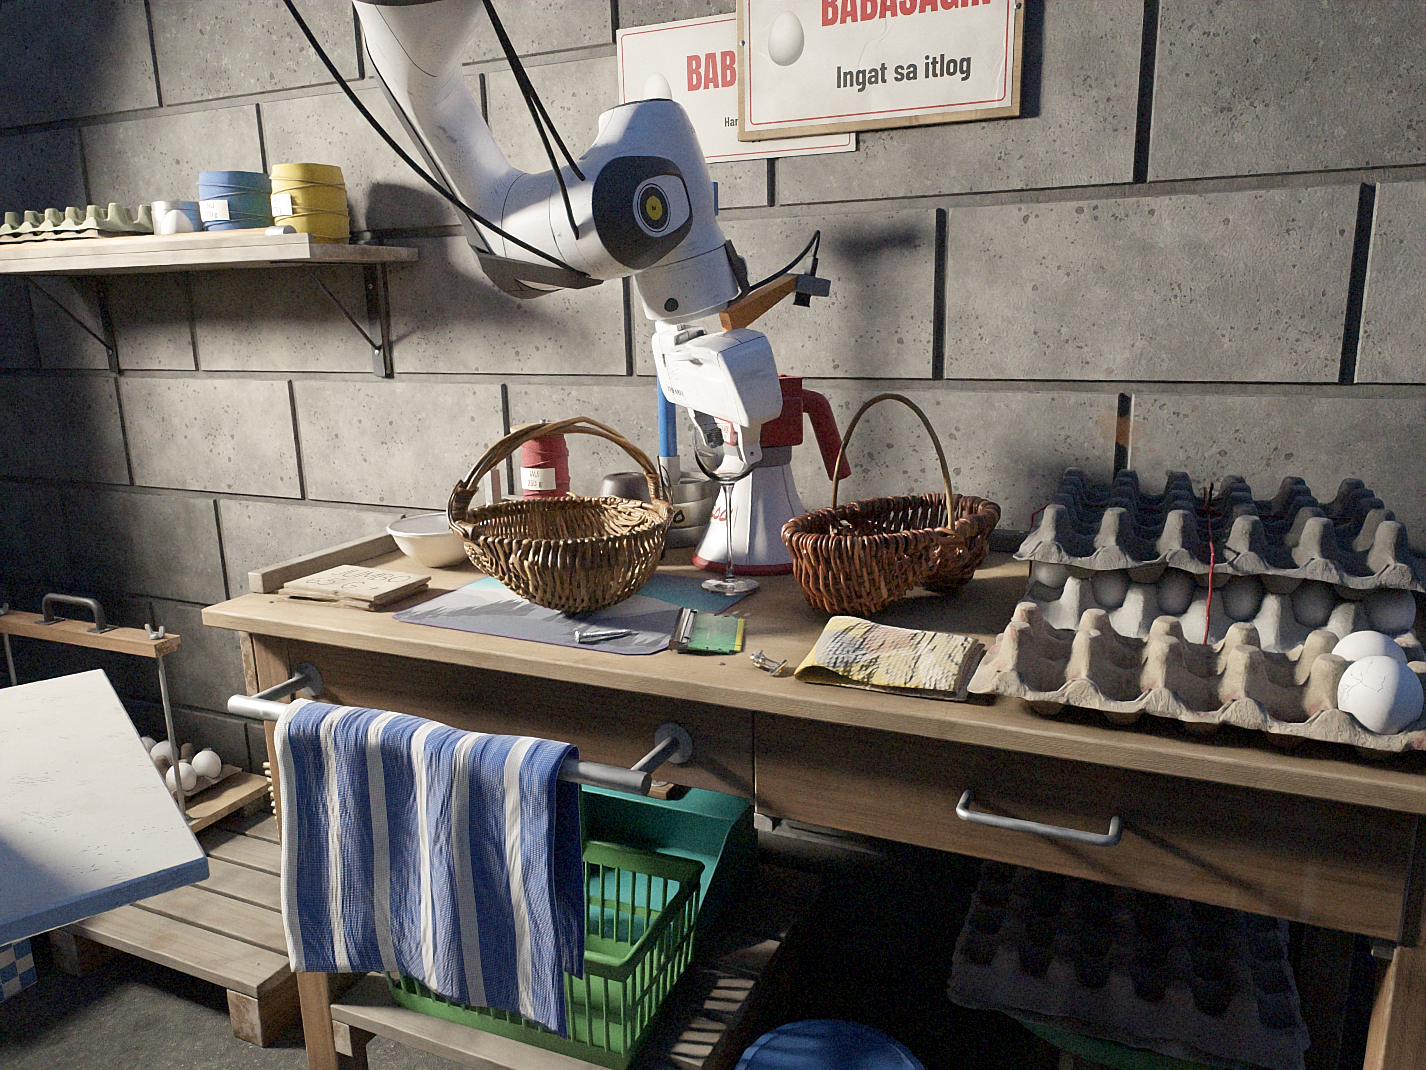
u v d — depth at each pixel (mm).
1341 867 652
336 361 1551
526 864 824
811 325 1230
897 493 1231
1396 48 944
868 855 1353
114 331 1741
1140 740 669
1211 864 685
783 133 1185
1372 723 617
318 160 1484
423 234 1442
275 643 1021
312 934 945
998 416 1162
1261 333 1036
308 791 912
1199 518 914
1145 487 1113
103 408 1795
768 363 891
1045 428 1144
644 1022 1064
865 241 1182
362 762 879
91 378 1791
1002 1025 1308
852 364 1219
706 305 910
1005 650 737
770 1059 1009
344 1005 1106
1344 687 630
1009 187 1105
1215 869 684
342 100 1444
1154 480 1108
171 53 1556
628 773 778
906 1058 1003
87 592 1931
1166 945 976
